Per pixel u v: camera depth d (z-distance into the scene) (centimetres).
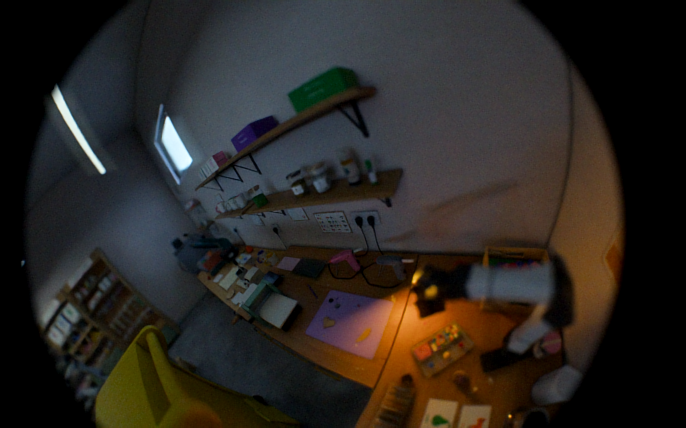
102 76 60.3
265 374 145.2
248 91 74.3
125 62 71.8
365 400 98.9
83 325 107.1
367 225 98.3
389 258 79.0
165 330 216.4
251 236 189.0
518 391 21.8
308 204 79.9
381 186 62.3
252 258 177.2
